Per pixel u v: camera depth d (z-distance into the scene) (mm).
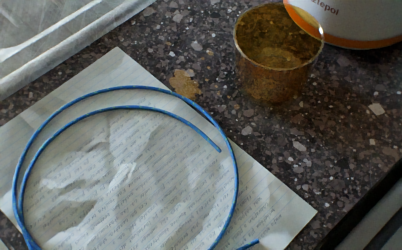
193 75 479
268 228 396
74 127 446
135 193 412
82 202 408
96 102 461
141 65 485
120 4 525
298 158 431
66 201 409
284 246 389
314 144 438
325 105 460
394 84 473
